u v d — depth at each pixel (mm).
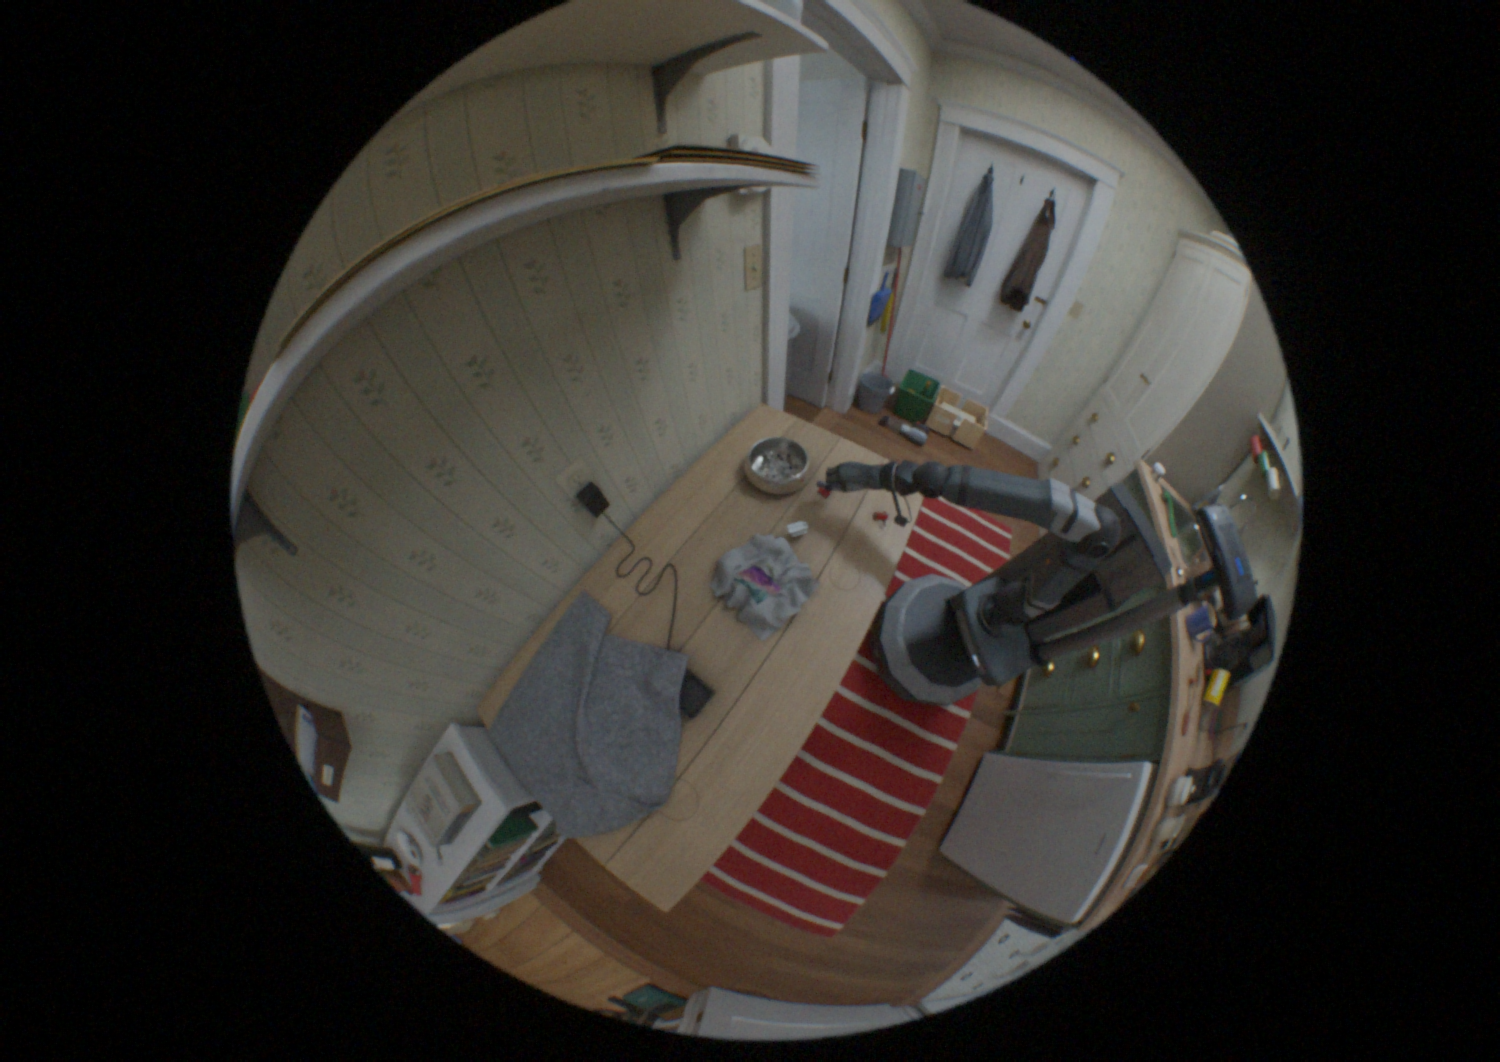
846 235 1174
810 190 1075
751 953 381
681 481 783
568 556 584
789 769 923
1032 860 289
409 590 269
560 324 351
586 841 296
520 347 316
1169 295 490
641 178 154
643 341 504
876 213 1041
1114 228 582
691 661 528
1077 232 789
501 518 403
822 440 878
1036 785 509
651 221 363
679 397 675
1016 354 1620
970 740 930
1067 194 676
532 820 449
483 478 349
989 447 1995
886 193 942
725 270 567
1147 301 693
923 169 1053
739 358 796
